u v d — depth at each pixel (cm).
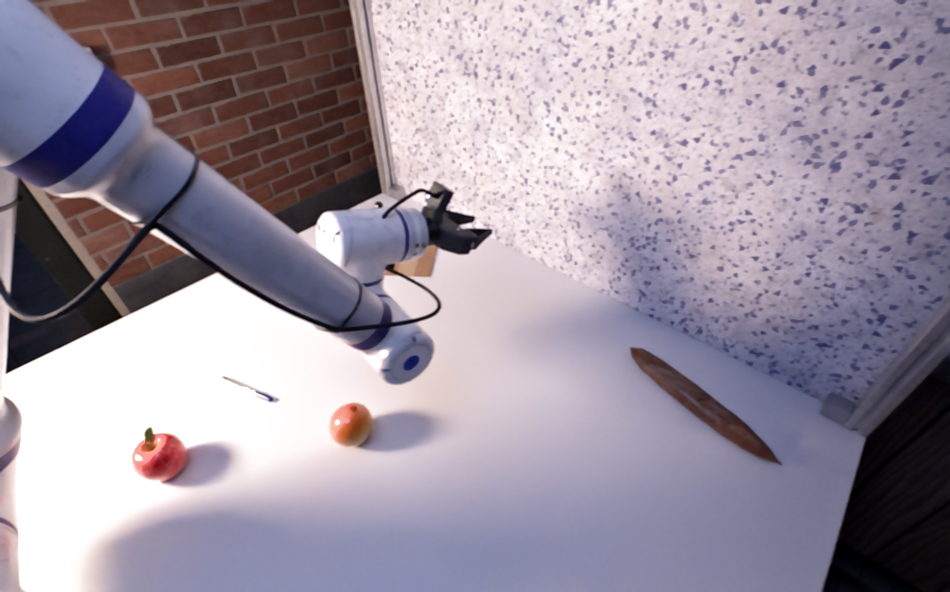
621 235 104.8
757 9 68.1
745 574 69.0
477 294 117.9
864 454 116.6
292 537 73.8
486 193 128.4
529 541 72.9
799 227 79.0
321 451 85.2
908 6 57.8
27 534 74.7
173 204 41.6
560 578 68.9
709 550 71.6
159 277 186.0
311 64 198.2
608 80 88.7
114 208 40.4
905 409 104.5
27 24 31.3
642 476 80.7
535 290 118.8
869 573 138.3
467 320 110.8
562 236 117.2
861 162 68.8
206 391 95.9
